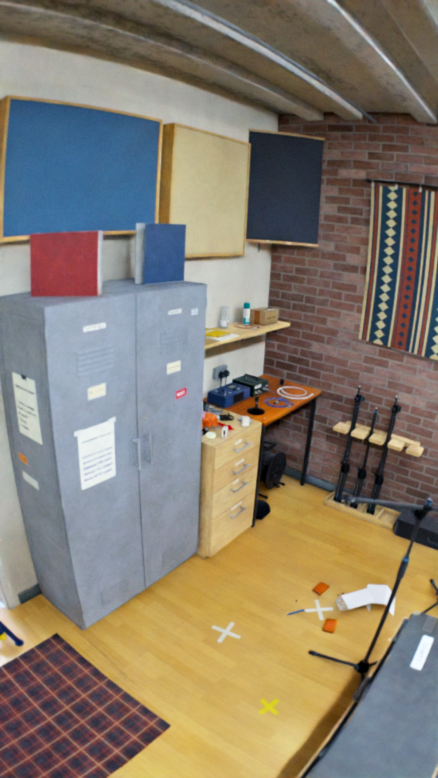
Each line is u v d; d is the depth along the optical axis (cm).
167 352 231.1
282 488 400.2
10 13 118.0
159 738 173.4
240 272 345.3
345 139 303.2
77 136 192.2
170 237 231.5
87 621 230.3
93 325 189.2
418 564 300.9
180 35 174.1
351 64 195.2
